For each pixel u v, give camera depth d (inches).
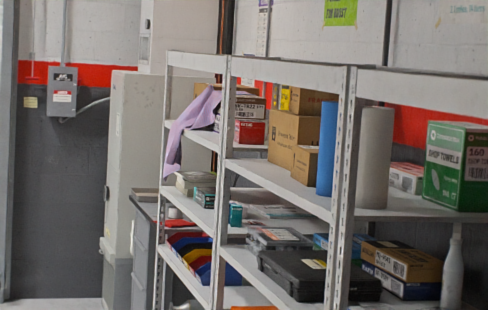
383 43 150.14
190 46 243.79
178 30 242.48
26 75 259.90
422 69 132.49
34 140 262.56
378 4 156.67
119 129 242.12
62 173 265.66
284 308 114.50
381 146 103.67
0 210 257.44
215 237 147.58
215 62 151.42
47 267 267.73
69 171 266.10
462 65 128.93
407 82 83.73
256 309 143.35
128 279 245.09
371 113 103.12
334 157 110.39
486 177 106.26
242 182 232.54
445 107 76.82
